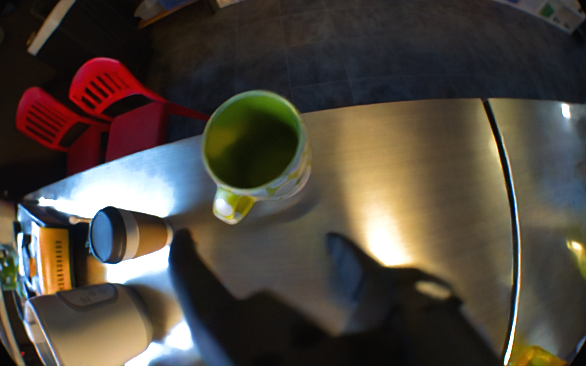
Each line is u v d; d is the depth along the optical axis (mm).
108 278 269
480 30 1049
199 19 1449
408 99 1049
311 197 243
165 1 1230
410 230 218
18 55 418
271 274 234
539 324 140
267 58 1233
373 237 224
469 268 195
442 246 208
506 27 1013
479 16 1071
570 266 142
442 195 218
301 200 244
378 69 1108
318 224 236
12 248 282
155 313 245
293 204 244
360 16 1202
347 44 1169
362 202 233
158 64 1417
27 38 443
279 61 1214
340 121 253
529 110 208
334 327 211
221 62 1289
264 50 1251
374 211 229
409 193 226
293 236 238
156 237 219
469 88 998
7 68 364
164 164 283
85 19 679
